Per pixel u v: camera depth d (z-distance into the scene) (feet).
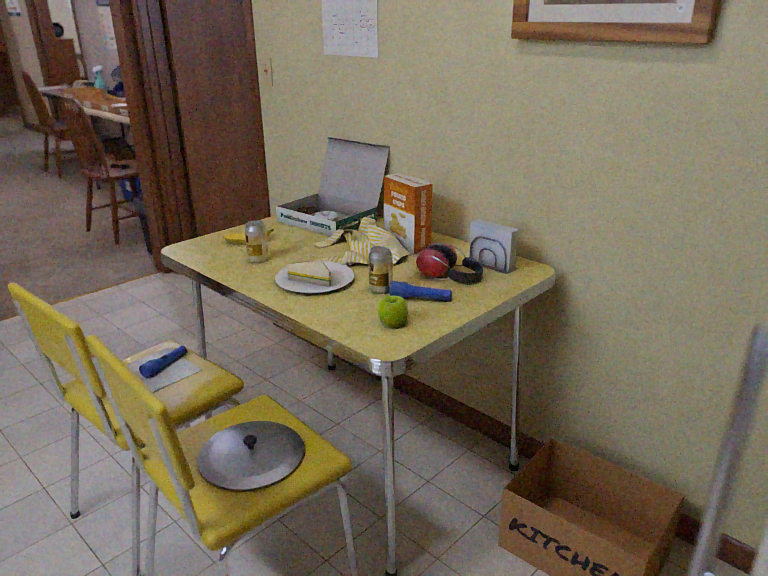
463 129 6.520
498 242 5.977
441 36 6.360
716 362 5.404
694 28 4.640
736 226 4.959
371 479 6.965
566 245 6.084
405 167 7.262
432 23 6.389
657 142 5.186
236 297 5.768
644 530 6.088
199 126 11.625
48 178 19.488
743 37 4.540
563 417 6.757
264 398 5.745
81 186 18.557
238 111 12.124
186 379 6.054
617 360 6.078
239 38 11.700
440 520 6.401
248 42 8.542
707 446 5.699
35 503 6.695
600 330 6.108
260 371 9.052
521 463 7.179
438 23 6.338
